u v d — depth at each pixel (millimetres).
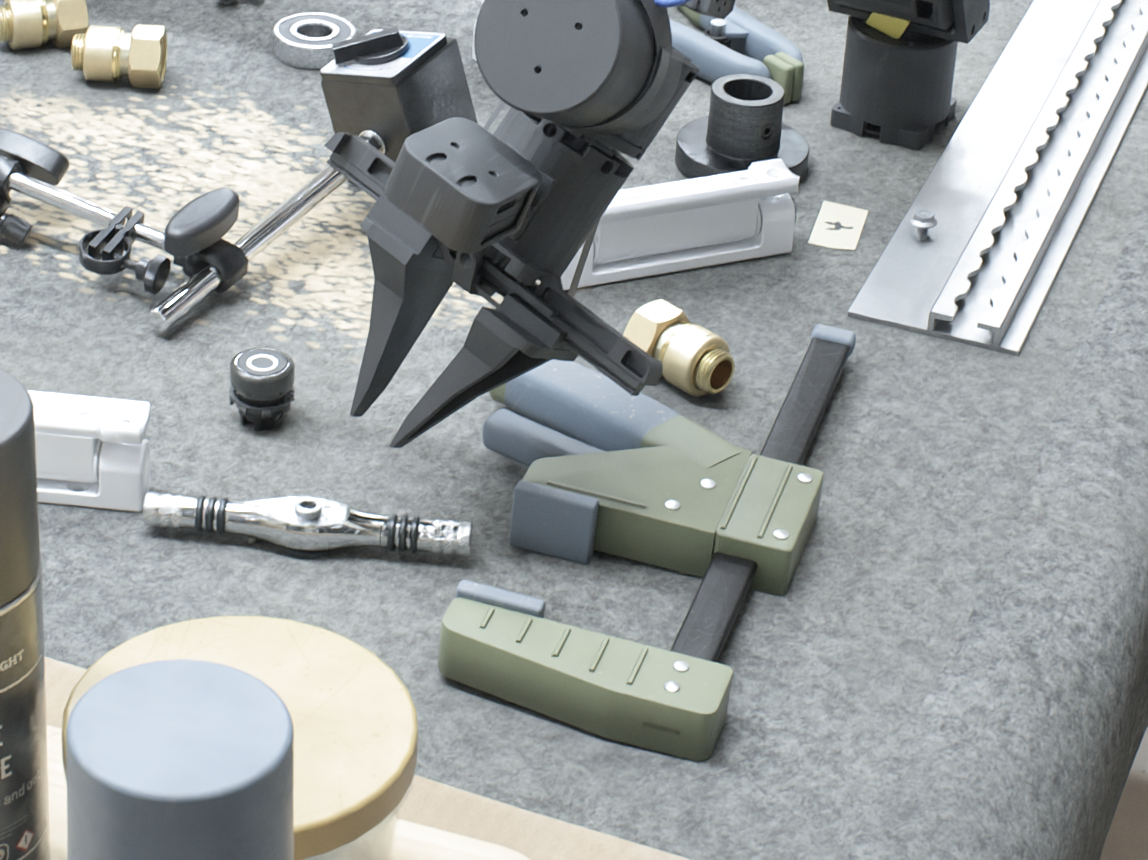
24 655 1019
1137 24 1809
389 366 1311
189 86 1703
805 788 1181
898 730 1217
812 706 1228
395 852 1110
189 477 1354
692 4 1264
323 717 1037
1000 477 1387
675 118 1698
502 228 1224
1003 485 1381
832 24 1820
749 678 1243
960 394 1450
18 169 1530
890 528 1346
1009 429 1424
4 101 1674
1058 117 1716
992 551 1333
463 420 1408
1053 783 1222
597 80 1200
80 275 1509
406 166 1207
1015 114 1716
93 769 835
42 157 1536
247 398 1384
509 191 1207
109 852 840
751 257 1555
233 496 1343
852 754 1201
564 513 1302
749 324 1500
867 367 1468
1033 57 1785
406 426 1293
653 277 1537
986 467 1394
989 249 1555
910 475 1385
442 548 1300
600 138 1265
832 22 1822
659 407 1376
